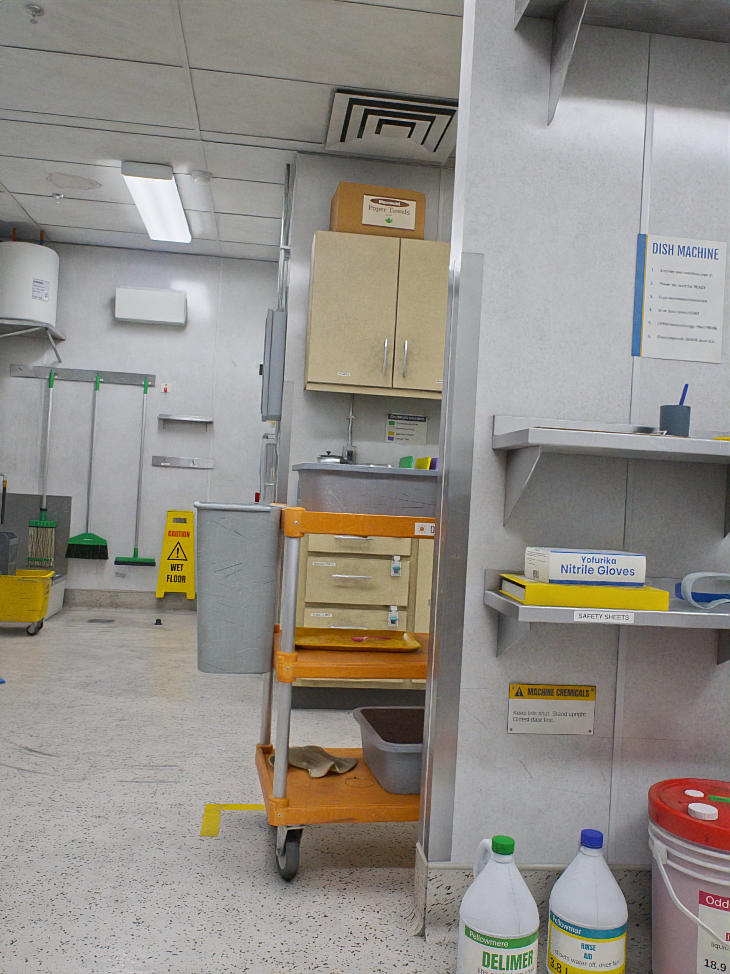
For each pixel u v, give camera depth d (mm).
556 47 1866
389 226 4016
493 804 1875
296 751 2330
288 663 2010
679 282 1936
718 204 1951
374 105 3954
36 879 2014
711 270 1946
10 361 6119
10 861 2100
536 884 1883
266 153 4317
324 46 3249
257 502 4424
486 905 1624
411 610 3739
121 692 3835
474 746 1870
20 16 3158
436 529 1964
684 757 1933
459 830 1865
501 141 1886
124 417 6219
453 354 1890
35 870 2059
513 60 1890
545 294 1897
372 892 2043
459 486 1868
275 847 2146
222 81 3576
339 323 3956
